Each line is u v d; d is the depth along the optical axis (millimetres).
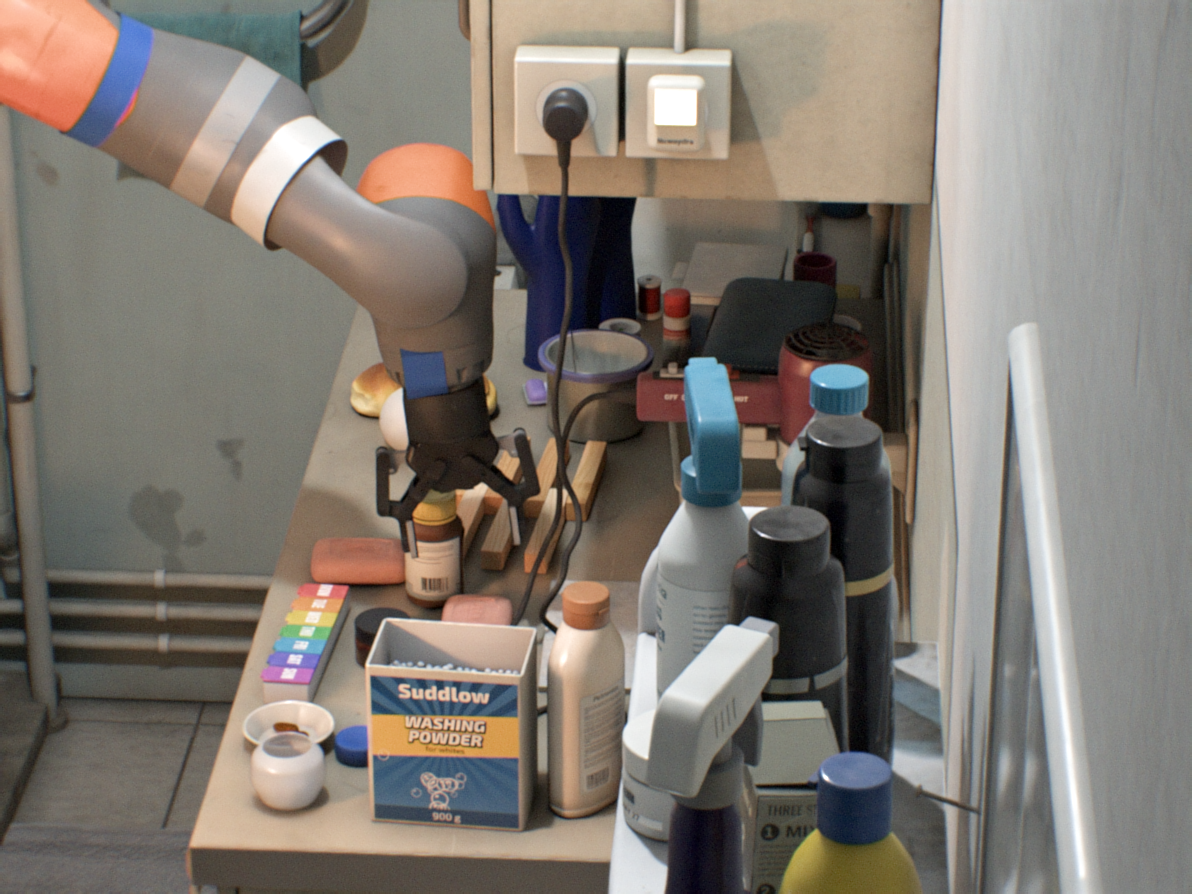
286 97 3043
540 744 3064
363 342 3823
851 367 2055
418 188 3047
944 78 2755
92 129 3006
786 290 3660
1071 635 1317
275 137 3021
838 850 1493
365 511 3462
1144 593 1051
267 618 3267
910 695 2102
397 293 3017
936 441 2685
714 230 4446
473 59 2880
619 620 3249
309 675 3120
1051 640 1318
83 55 2971
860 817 1483
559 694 2902
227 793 2991
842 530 1910
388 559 3316
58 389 4679
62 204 4561
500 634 2947
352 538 3353
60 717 4811
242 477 4719
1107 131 1228
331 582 3316
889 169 2897
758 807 1687
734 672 1555
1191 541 929
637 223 4450
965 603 2166
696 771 1533
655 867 1934
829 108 2877
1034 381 1519
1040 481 1434
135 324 4630
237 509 4741
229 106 3019
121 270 4597
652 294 3863
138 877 4463
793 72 2865
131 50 2990
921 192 2904
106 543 4777
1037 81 1618
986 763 1663
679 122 2810
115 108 2993
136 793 4658
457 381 3099
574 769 2931
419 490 3158
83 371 4665
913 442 3095
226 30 4341
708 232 4448
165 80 3003
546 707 3110
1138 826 1049
